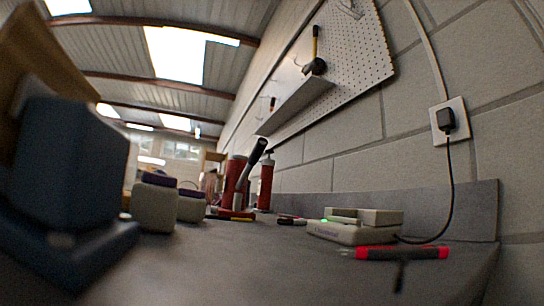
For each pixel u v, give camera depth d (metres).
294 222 0.486
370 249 0.186
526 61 0.104
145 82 3.951
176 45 2.975
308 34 0.979
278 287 0.116
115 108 5.990
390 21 0.447
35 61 0.061
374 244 0.257
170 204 0.211
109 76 3.644
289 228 0.427
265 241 0.266
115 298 0.059
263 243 0.252
